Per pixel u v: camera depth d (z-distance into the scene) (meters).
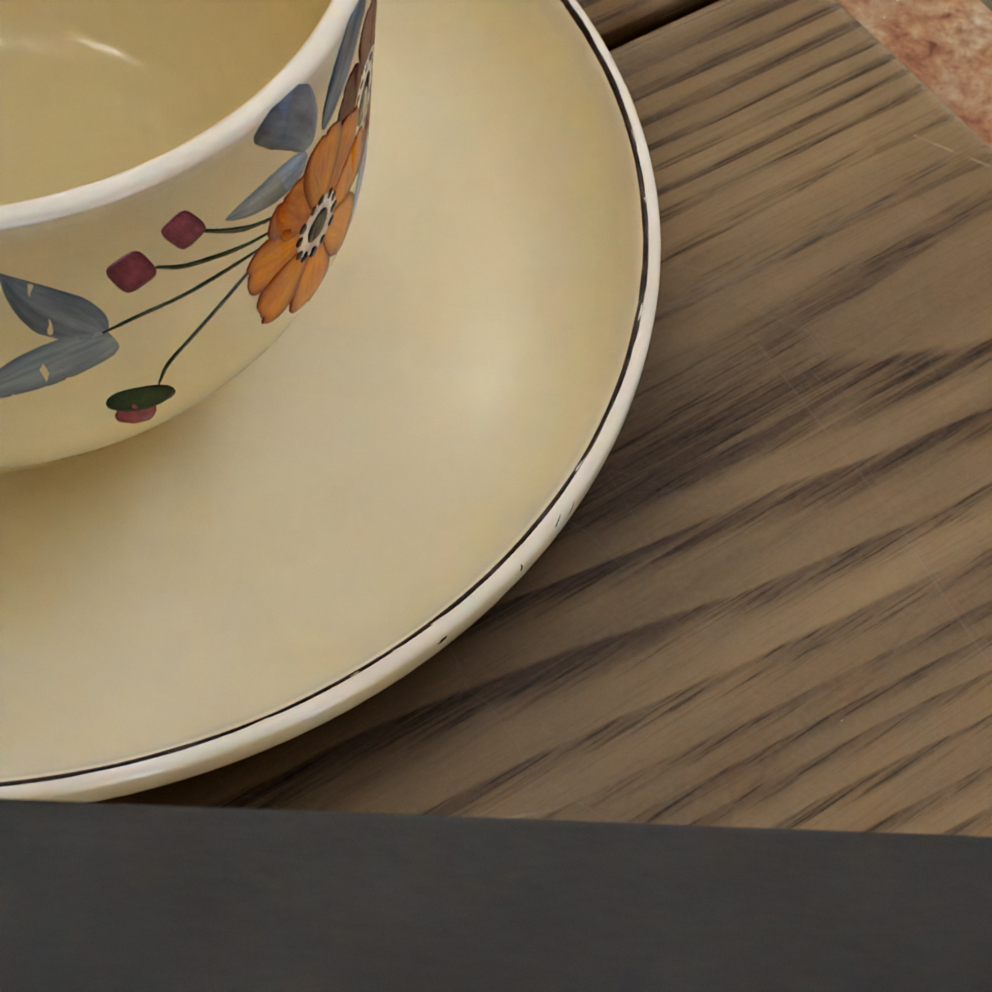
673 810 0.299
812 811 0.301
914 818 0.302
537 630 0.312
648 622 0.315
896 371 0.346
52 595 0.296
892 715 0.311
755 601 0.319
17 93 0.336
